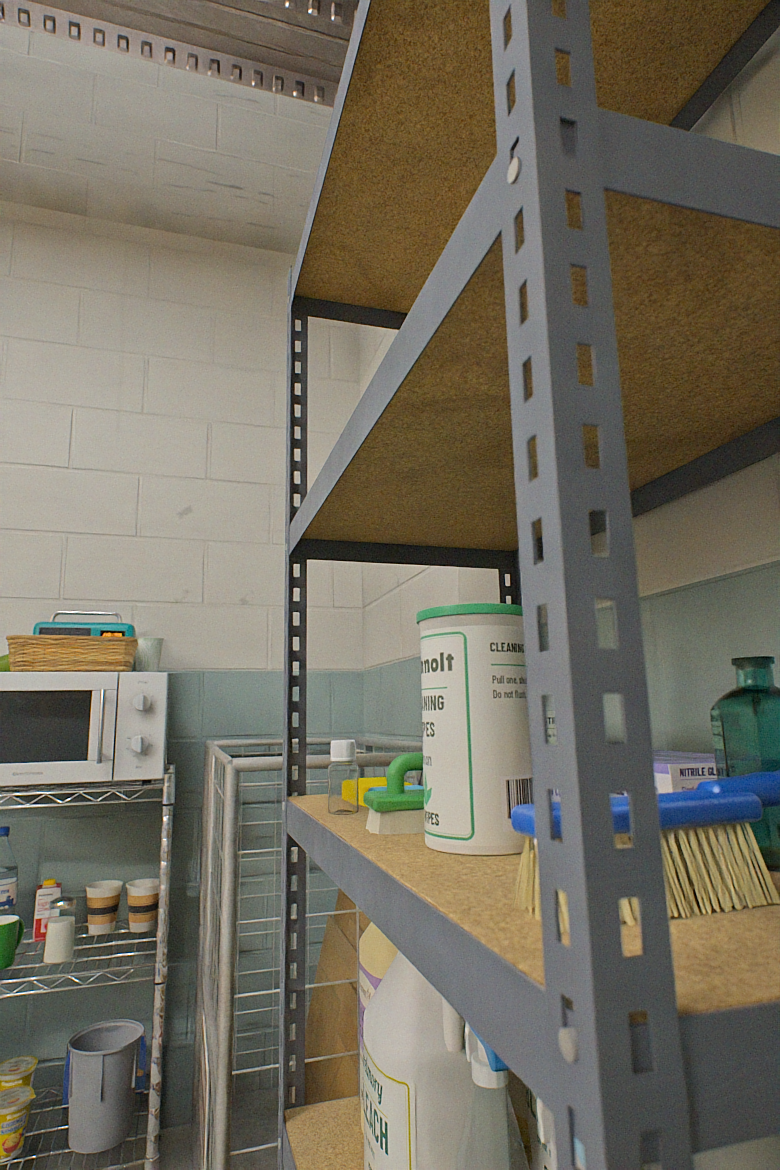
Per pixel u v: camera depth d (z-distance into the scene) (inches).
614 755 10.28
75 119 88.69
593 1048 9.45
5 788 64.84
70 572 78.24
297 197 96.01
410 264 41.33
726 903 15.00
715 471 28.32
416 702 65.99
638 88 30.10
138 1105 70.69
